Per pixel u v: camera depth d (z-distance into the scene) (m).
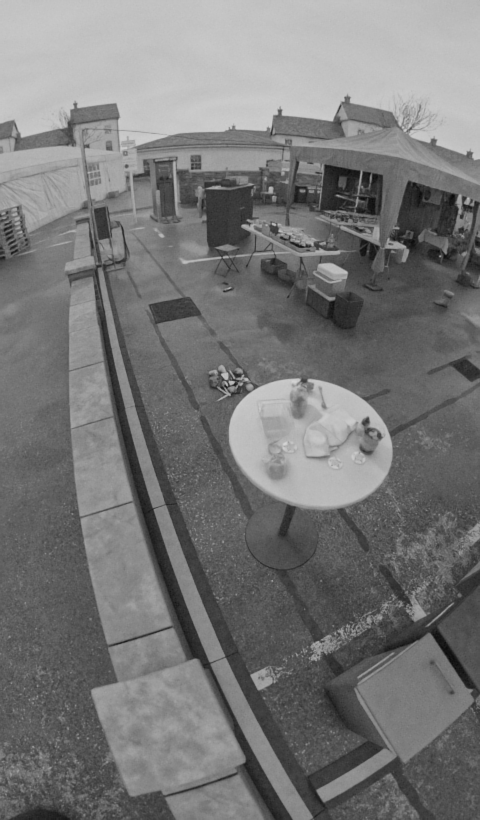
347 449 1.202
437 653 0.880
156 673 0.775
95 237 5.371
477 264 7.433
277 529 1.973
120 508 1.372
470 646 0.873
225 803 0.541
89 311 2.766
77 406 1.842
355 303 3.656
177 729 0.648
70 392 1.934
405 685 0.811
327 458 1.170
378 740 0.769
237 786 0.591
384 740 0.713
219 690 1.267
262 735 1.084
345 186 10.228
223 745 0.618
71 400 1.880
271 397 1.407
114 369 3.142
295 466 1.143
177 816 0.492
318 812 0.751
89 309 2.797
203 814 0.505
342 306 3.737
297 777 0.914
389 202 3.976
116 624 1.000
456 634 0.922
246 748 1.039
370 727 0.816
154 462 2.336
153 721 0.659
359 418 1.324
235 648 1.458
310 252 3.930
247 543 1.931
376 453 1.187
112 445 1.635
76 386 1.978
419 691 0.785
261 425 1.286
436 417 2.786
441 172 3.810
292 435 1.250
